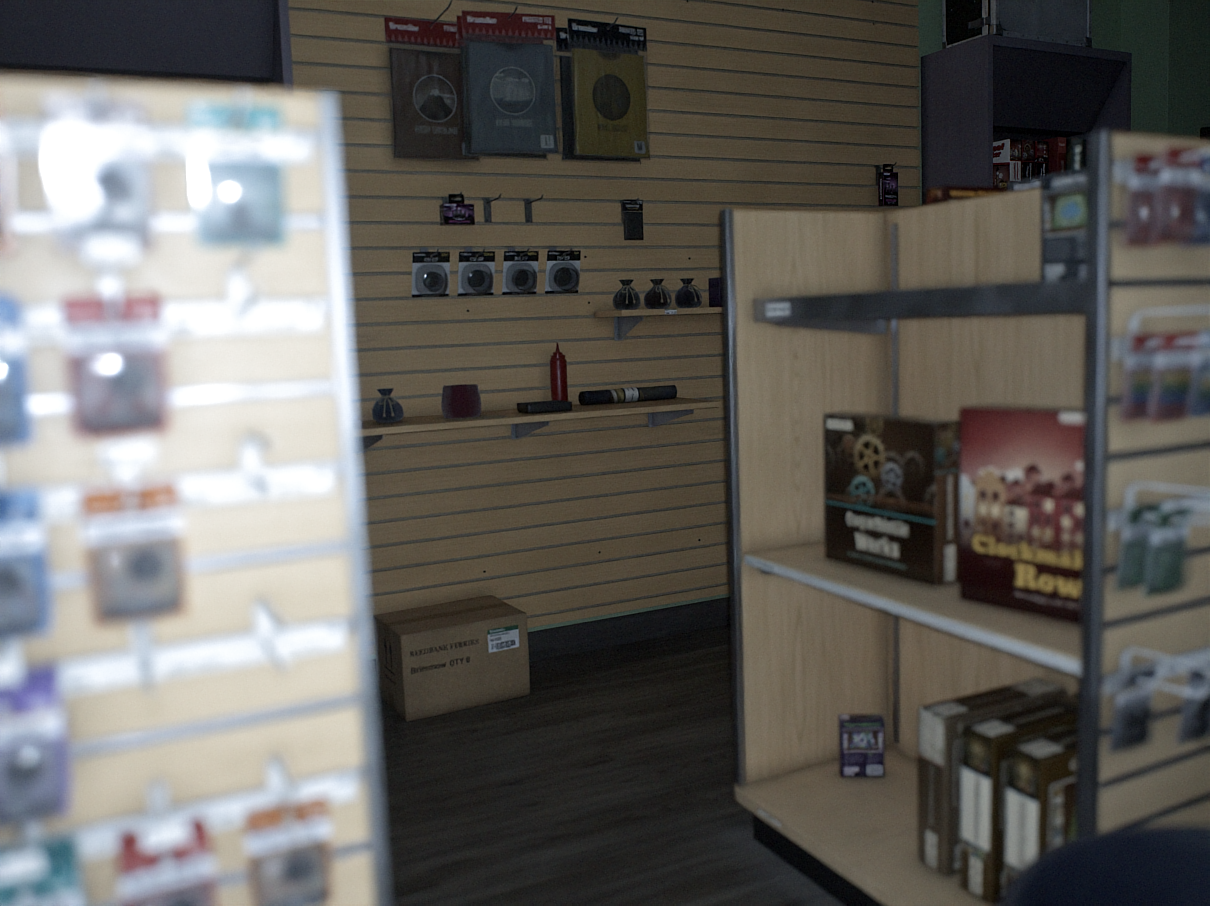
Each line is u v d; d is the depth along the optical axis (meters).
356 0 3.065
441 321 3.282
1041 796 1.626
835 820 2.067
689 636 3.733
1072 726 1.793
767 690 2.252
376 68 3.122
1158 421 1.330
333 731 1.007
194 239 0.912
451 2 2.944
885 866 1.886
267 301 0.949
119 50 2.639
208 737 0.956
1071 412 1.575
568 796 2.499
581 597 3.574
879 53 3.923
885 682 2.399
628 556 3.656
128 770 0.927
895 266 2.254
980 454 1.708
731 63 3.644
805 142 3.827
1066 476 1.591
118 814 0.927
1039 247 1.913
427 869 2.182
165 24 2.643
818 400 2.241
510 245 3.346
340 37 3.055
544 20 3.120
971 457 1.722
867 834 2.006
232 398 0.941
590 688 3.239
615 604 3.635
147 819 0.935
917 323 2.215
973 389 2.089
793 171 3.799
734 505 2.167
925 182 4.066
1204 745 1.524
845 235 2.234
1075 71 3.985
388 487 3.242
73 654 0.899
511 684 3.166
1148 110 4.435
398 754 2.786
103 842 0.920
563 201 3.427
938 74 3.953
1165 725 1.478
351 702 1.019
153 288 0.901
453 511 3.343
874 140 3.949
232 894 0.978
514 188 3.335
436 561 3.347
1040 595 1.646
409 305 3.219
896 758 2.345
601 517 3.595
